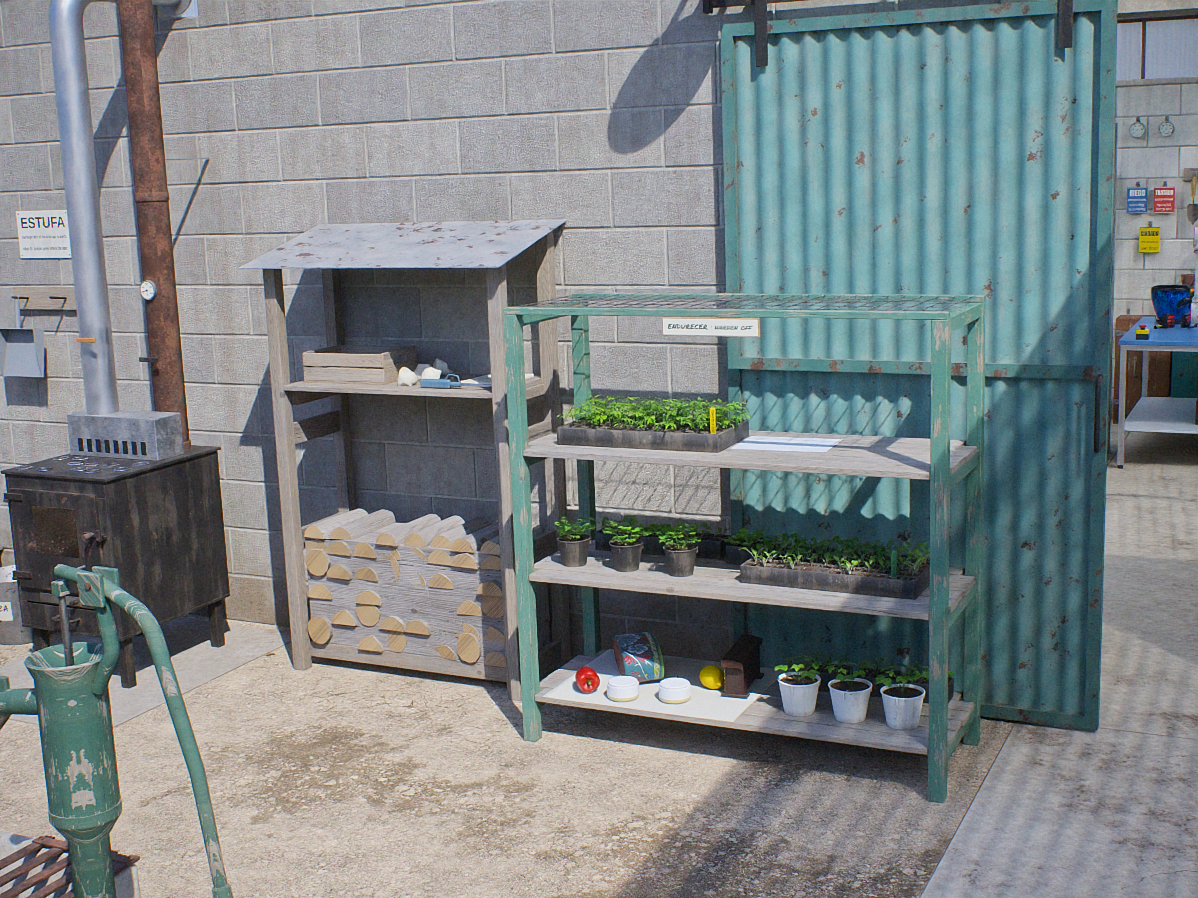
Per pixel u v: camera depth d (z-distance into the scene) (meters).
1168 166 9.711
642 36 4.997
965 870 3.846
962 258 4.635
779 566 4.510
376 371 5.309
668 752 4.696
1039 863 3.866
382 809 4.353
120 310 6.226
